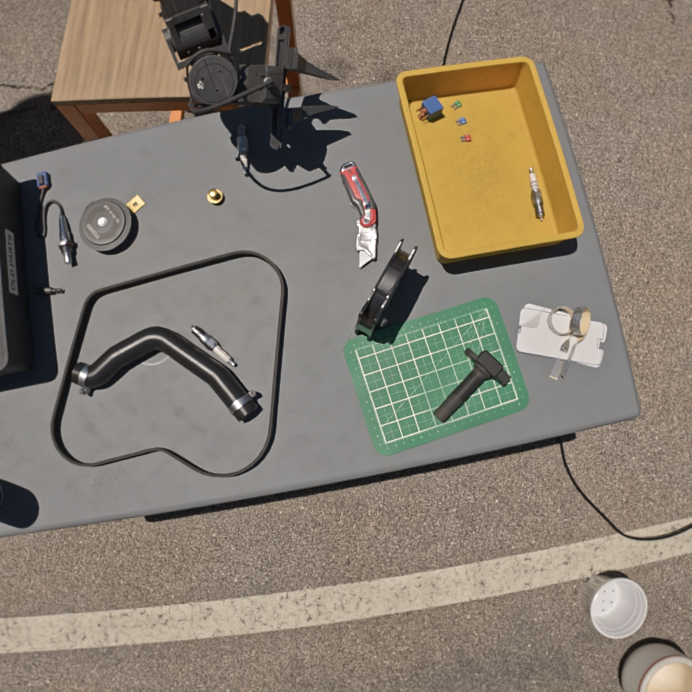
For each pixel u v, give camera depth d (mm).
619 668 1470
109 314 847
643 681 1316
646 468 1540
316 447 821
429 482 1541
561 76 1689
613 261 1614
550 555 1513
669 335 1586
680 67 1695
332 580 1511
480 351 833
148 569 1516
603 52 1700
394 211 863
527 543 1518
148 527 1530
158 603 1504
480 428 823
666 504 1526
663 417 1557
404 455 819
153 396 831
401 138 878
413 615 1497
